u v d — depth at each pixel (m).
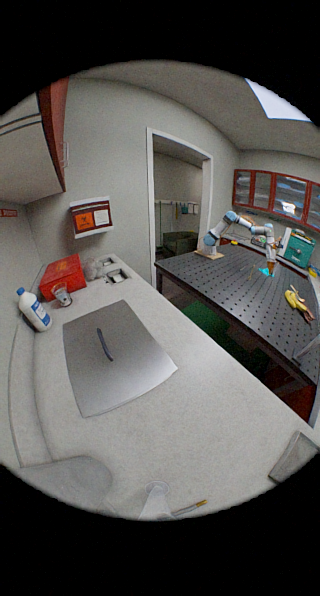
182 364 0.305
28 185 0.227
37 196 0.399
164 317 0.451
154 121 0.445
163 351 0.339
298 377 0.195
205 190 1.283
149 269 1.409
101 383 0.252
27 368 0.216
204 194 1.330
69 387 0.230
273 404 0.145
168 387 0.255
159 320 0.441
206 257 0.944
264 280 0.671
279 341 0.311
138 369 0.292
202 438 0.135
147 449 0.124
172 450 0.120
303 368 0.185
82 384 0.241
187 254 1.001
